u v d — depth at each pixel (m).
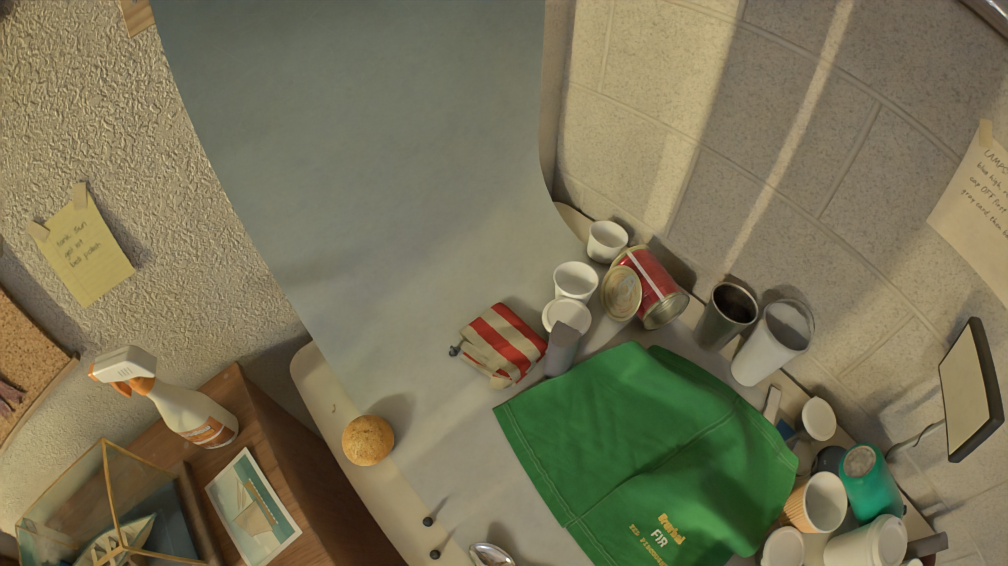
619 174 0.669
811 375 0.542
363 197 0.495
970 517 0.277
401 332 0.588
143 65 0.195
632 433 0.514
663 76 0.480
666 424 0.521
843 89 0.290
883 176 0.304
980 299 0.236
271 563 0.342
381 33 0.349
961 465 0.300
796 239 0.459
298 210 0.433
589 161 0.708
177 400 0.336
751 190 0.480
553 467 0.486
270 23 0.256
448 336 0.601
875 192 0.324
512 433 0.513
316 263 0.503
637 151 0.606
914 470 0.396
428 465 0.484
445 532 0.433
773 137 0.406
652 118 0.546
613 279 0.630
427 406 0.534
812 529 0.356
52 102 0.125
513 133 0.609
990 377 0.171
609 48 0.515
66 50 0.107
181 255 0.361
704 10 0.366
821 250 0.432
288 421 0.633
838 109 0.310
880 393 0.429
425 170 0.540
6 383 0.165
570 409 0.536
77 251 0.233
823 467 0.453
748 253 0.542
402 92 0.426
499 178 0.653
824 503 0.400
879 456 0.318
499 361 0.558
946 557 0.326
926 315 0.321
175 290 0.378
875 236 0.351
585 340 0.607
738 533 0.392
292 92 0.329
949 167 0.219
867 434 0.475
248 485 0.396
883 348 0.401
